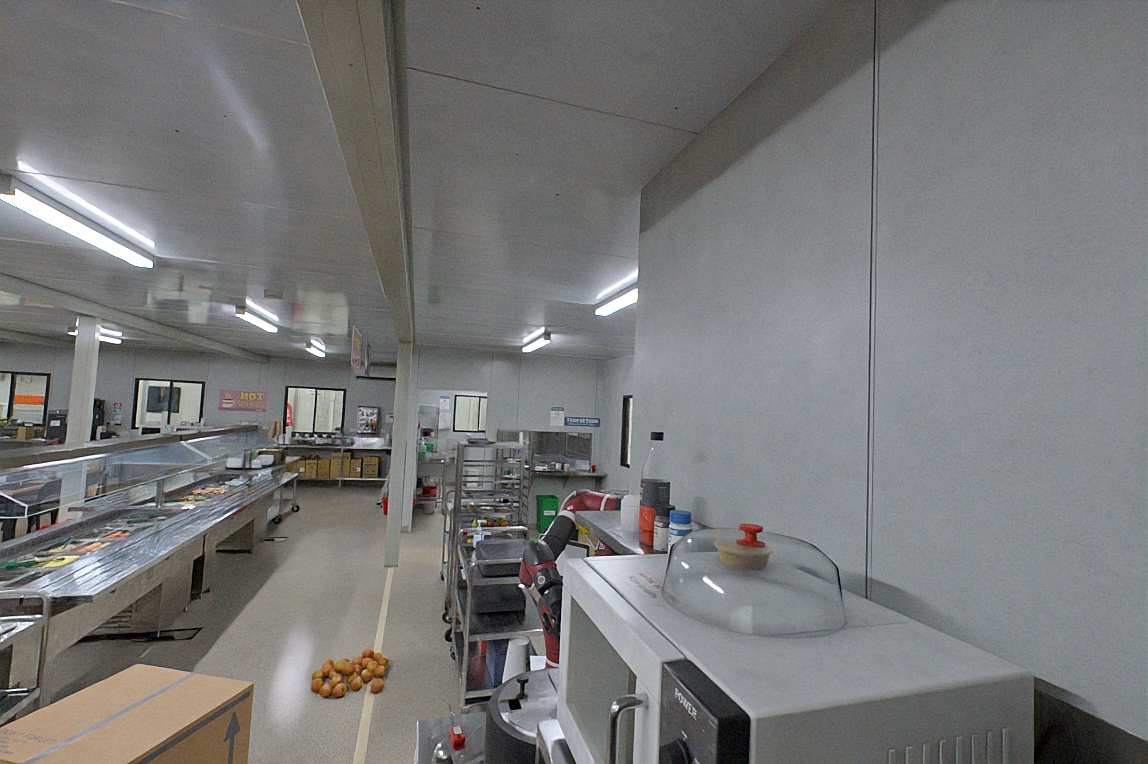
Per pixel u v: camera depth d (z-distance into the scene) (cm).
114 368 1015.2
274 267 337.5
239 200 224.7
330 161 184.1
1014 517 67.8
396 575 554.1
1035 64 68.6
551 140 162.7
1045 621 63.8
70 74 140.0
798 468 106.4
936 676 55.8
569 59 125.0
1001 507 69.3
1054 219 65.5
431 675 352.5
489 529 386.0
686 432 151.4
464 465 412.6
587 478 822.9
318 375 1122.2
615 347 665.8
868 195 93.3
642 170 179.9
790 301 111.7
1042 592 64.3
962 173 77.2
